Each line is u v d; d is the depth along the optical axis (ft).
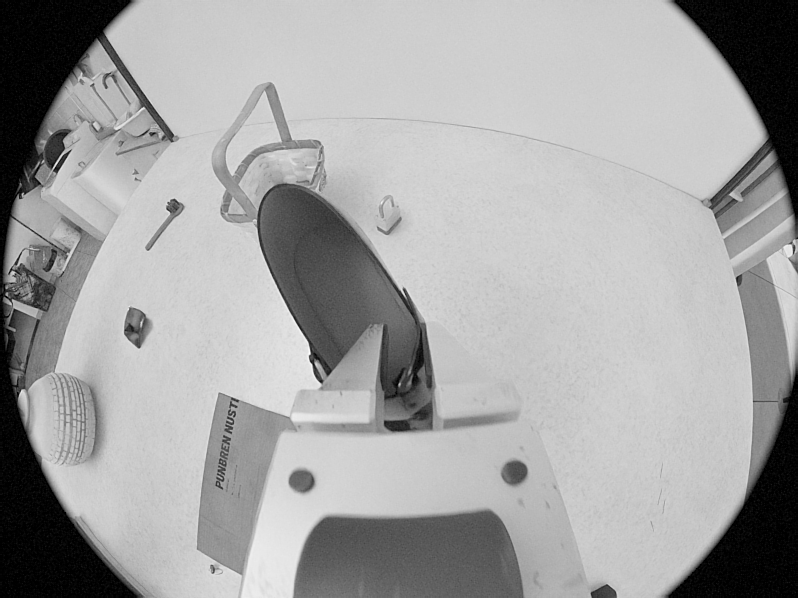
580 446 0.996
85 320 1.444
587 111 1.387
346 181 1.667
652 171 1.555
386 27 1.219
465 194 1.563
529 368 1.162
